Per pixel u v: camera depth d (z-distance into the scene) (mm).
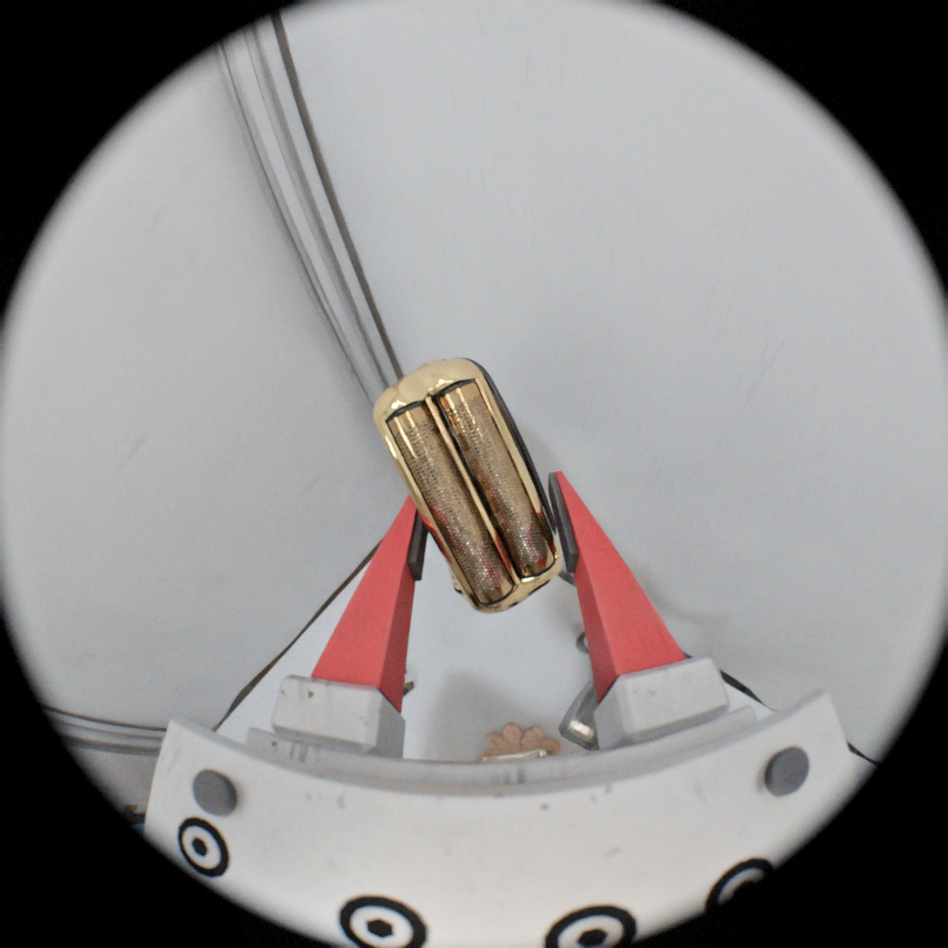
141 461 178
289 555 355
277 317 219
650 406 156
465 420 78
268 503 302
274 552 335
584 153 81
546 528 89
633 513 232
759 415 110
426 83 78
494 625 408
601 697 54
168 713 251
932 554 51
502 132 88
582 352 158
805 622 151
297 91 101
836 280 53
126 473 169
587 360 160
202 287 161
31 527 92
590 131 73
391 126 105
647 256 101
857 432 74
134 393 154
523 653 384
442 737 335
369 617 61
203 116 80
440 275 175
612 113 63
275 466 290
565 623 396
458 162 109
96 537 152
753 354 97
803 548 126
